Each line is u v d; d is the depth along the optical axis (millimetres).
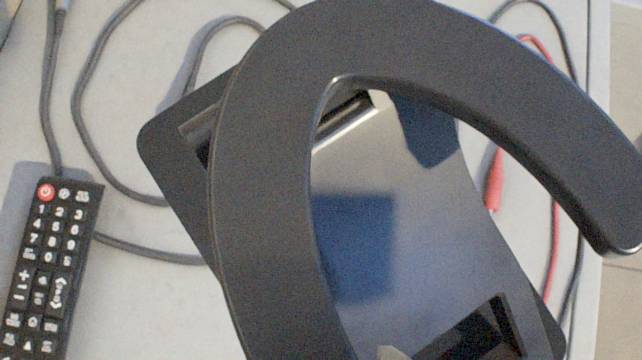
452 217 139
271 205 101
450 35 106
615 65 805
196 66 482
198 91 196
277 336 97
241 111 103
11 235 448
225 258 99
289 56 105
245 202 100
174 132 194
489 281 150
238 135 102
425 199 135
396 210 133
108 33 497
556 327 191
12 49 498
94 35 501
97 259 443
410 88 106
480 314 191
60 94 485
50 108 481
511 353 169
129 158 468
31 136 473
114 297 435
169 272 441
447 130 131
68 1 502
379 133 125
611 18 620
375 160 127
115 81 488
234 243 99
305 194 101
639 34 739
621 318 1278
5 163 466
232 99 103
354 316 139
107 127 476
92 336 426
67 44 499
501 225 452
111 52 496
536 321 161
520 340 162
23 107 481
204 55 495
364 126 123
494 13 508
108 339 426
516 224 453
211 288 438
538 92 105
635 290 1296
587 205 103
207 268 442
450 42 106
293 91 104
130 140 472
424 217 136
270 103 103
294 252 100
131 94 484
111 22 500
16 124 477
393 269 138
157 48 497
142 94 484
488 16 507
